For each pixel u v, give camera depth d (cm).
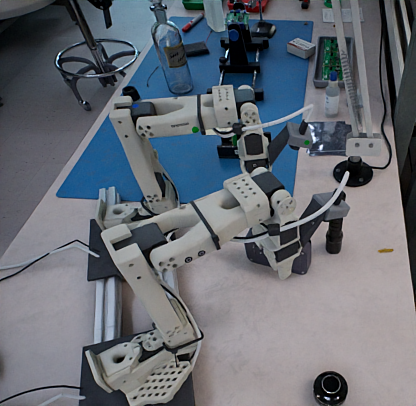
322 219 45.2
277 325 62.7
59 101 251.2
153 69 112.8
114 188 77.9
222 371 58.0
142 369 49.0
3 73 271.3
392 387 56.5
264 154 55.3
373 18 134.2
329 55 114.9
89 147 90.7
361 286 67.3
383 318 63.4
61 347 60.6
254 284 67.6
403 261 70.6
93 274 64.3
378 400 55.4
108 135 93.6
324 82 105.6
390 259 70.9
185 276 68.7
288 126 54.2
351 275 68.7
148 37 306.8
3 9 56.0
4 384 57.2
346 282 67.8
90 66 239.8
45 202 80.0
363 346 60.4
